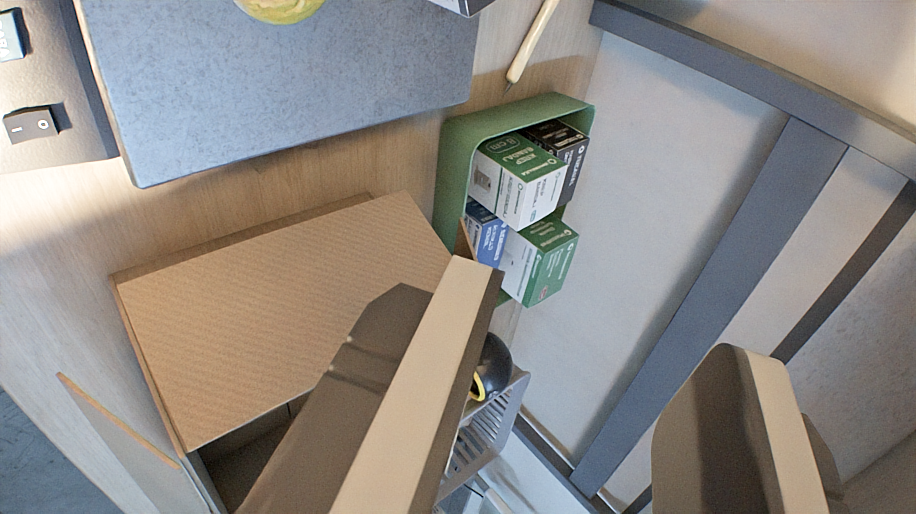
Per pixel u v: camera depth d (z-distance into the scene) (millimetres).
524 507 1278
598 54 607
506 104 535
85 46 223
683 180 585
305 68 299
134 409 444
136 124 250
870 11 369
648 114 587
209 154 290
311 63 299
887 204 420
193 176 354
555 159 499
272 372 299
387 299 54
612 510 930
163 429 486
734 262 528
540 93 571
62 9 205
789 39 434
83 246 325
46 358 351
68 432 404
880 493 423
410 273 373
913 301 429
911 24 346
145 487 376
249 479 556
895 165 368
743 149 514
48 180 284
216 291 312
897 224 419
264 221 422
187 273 310
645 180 627
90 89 237
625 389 806
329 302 337
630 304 728
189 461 267
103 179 309
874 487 448
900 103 380
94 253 334
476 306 50
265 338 308
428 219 574
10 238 285
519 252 625
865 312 471
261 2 216
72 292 338
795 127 427
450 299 50
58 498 1493
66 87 230
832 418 539
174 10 230
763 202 478
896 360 459
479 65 480
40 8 200
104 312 366
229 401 282
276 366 302
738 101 498
